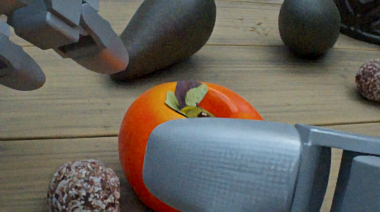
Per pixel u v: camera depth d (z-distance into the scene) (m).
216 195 0.092
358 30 0.538
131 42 0.349
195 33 0.369
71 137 0.292
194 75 0.391
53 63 0.377
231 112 0.243
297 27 0.415
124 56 0.240
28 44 0.405
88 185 0.201
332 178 0.288
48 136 0.288
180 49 0.367
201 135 0.094
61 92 0.337
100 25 0.214
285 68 0.431
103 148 0.285
